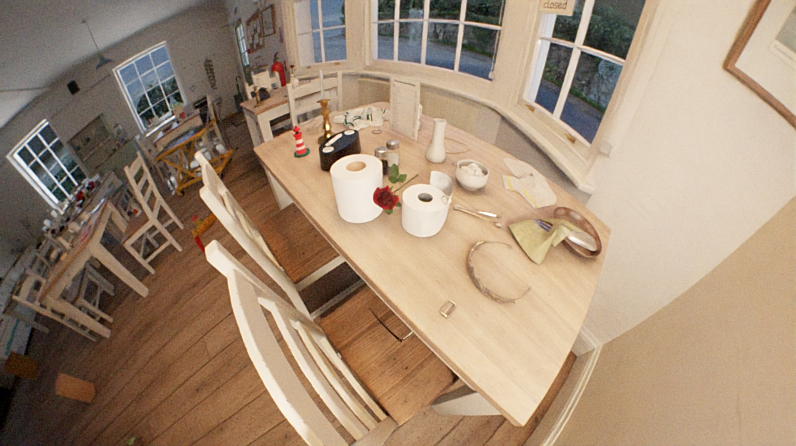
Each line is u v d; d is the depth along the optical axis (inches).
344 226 19.53
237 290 11.02
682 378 9.98
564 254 18.83
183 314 42.92
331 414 35.50
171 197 72.89
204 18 57.74
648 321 22.70
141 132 81.25
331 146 23.42
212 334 41.33
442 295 16.23
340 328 26.53
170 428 26.37
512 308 15.74
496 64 35.43
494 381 12.91
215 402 33.02
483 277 17.13
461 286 16.66
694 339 10.72
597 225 21.88
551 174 32.91
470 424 35.04
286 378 9.70
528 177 23.75
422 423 35.36
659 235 17.70
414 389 22.99
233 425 31.20
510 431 33.67
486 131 49.03
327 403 13.17
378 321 27.22
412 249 18.35
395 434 34.16
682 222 13.74
